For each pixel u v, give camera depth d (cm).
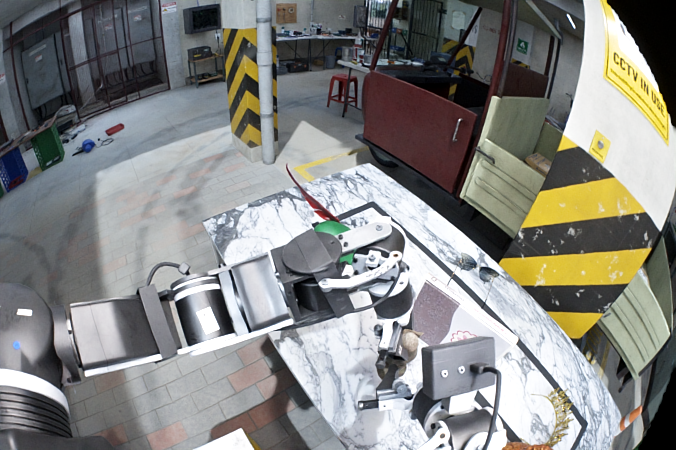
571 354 60.3
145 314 26.6
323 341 69.9
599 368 110.9
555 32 94.0
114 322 22.4
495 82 98.7
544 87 136.1
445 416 24.2
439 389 21.6
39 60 325.7
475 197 126.7
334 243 31.4
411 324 44.6
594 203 51.6
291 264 30.1
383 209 105.4
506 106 105.5
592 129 44.0
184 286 30.1
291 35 471.8
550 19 301.7
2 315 14.8
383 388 32.7
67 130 375.1
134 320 24.6
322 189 113.0
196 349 28.8
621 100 29.6
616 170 40.8
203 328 29.2
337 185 115.1
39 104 387.6
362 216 102.3
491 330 50.2
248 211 103.4
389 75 162.5
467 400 21.8
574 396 50.3
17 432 7.9
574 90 374.3
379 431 54.1
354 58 291.4
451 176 144.9
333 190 112.7
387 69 175.1
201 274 31.1
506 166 105.0
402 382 31.6
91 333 20.7
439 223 100.9
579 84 41.4
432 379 22.0
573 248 62.6
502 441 16.8
